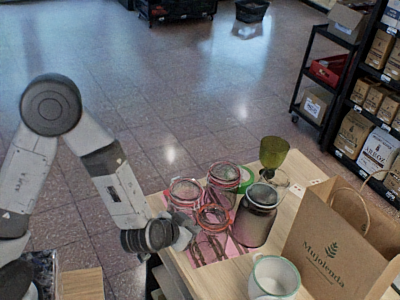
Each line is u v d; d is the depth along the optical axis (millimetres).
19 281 747
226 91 3870
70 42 4406
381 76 2595
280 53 4688
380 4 2456
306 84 4136
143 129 3258
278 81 4131
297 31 5294
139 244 782
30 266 766
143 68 4085
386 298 1142
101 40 4520
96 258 2253
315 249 1051
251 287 1052
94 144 694
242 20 5374
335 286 1021
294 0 6342
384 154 2756
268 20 5521
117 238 2375
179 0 5302
